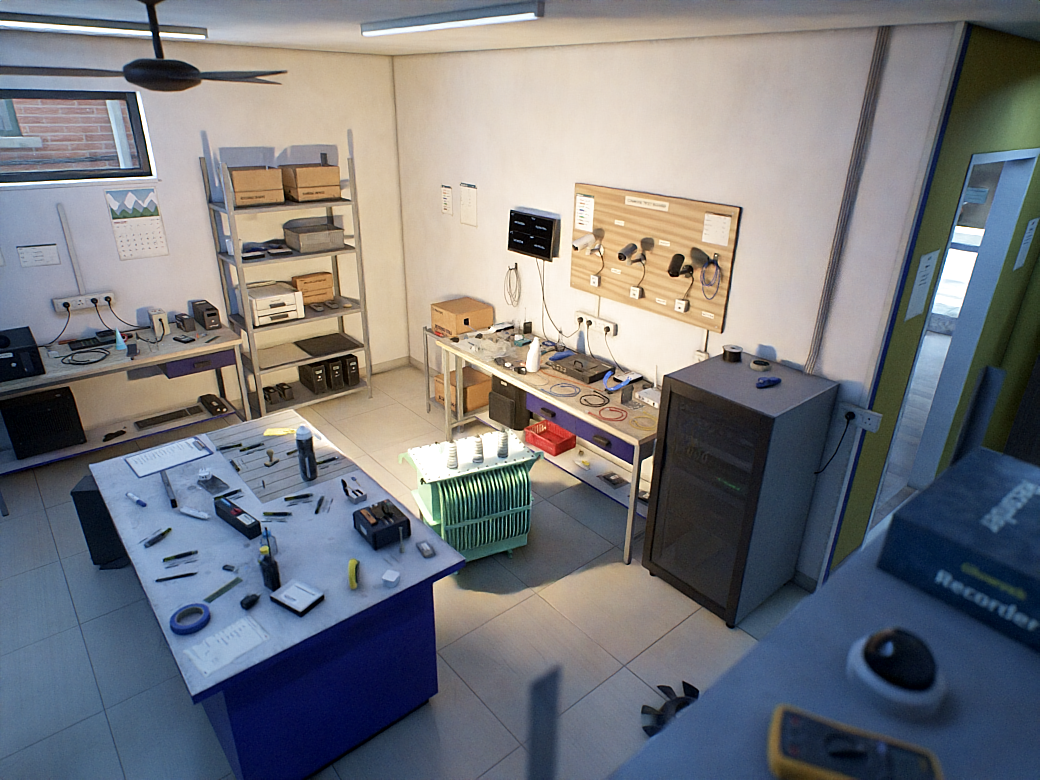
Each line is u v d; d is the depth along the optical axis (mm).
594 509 3994
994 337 4082
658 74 3267
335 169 4659
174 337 4268
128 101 4137
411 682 2538
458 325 4595
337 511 2628
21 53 3645
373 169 5227
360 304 5039
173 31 3159
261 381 5185
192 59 4183
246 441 3135
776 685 844
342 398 5368
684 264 3415
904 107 2482
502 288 4698
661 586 3373
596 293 3961
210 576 2259
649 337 3749
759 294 3146
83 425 4452
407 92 4992
